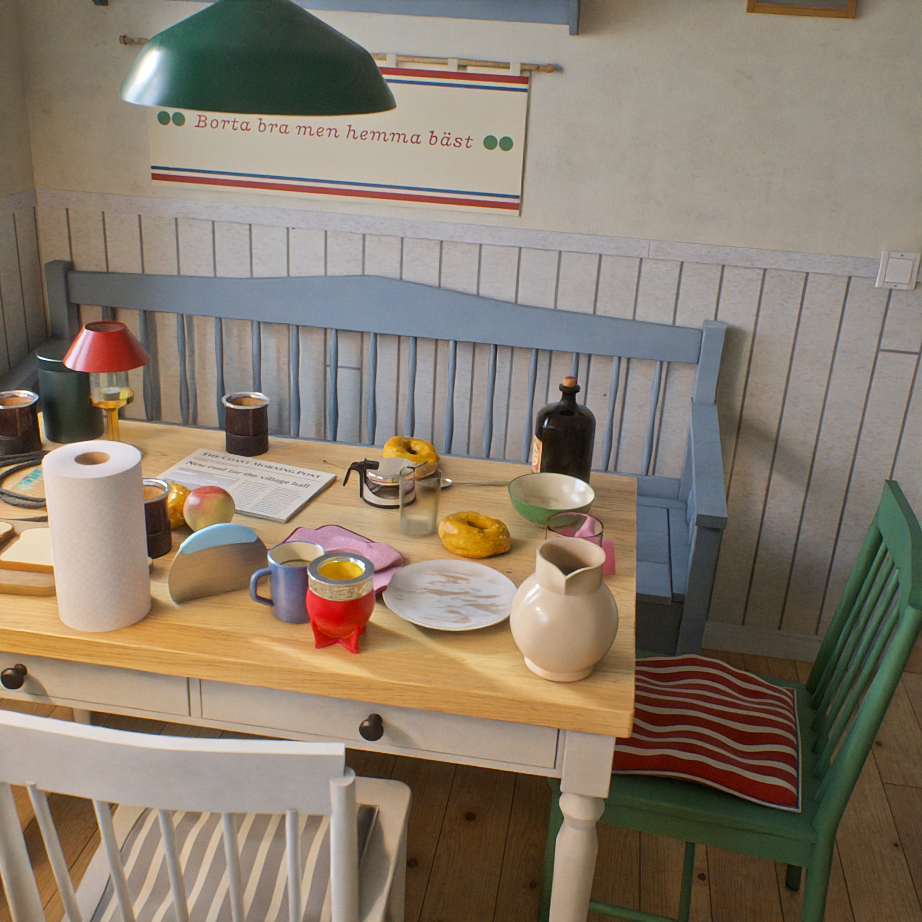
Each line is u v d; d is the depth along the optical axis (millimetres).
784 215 2433
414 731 1468
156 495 1678
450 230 2556
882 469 2628
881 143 2344
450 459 2067
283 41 1363
